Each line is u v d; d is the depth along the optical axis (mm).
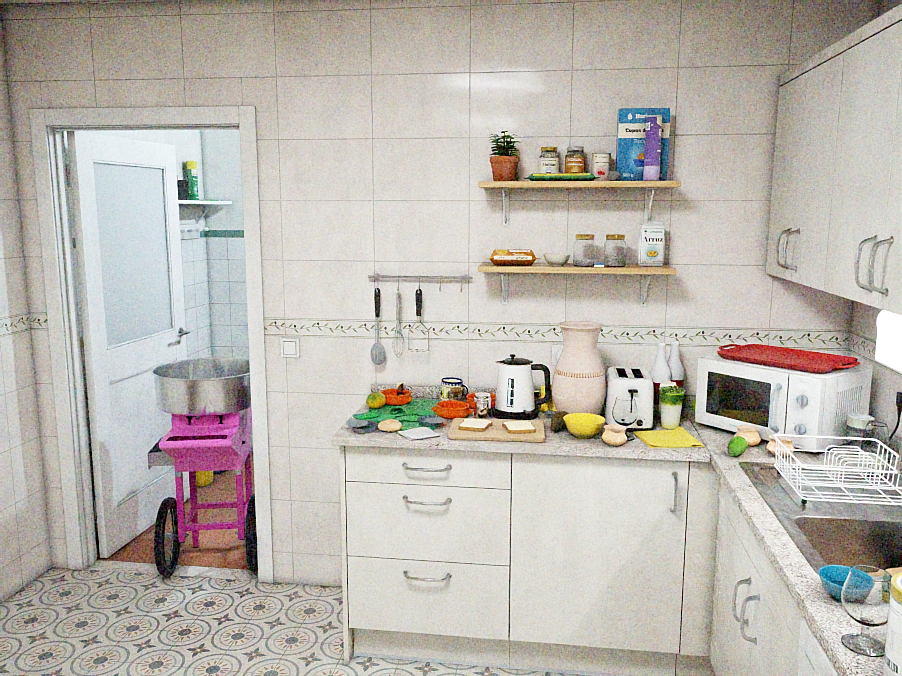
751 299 3030
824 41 2846
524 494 2686
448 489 2722
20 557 3459
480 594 2770
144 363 4014
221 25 3143
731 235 3001
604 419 2706
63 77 3272
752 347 2964
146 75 3220
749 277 3018
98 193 3624
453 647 2890
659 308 3084
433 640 2896
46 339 3483
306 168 3191
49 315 3450
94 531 3722
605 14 2934
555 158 2951
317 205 3210
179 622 3187
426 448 2666
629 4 2917
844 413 2582
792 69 2714
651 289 3077
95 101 3269
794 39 2858
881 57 1971
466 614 2790
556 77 2996
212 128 3251
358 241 3211
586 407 2813
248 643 3033
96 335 3612
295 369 3342
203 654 2960
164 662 2909
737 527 2322
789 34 2858
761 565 2052
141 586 3488
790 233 2596
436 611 2804
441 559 2769
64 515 3607
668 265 2995
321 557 3471
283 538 3482
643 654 2789
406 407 3099
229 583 3514
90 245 3549
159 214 4144
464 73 3041
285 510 3458
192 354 5034
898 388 2568
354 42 3080
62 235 3424
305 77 3130
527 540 2712
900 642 1292
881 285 1932
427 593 2798
